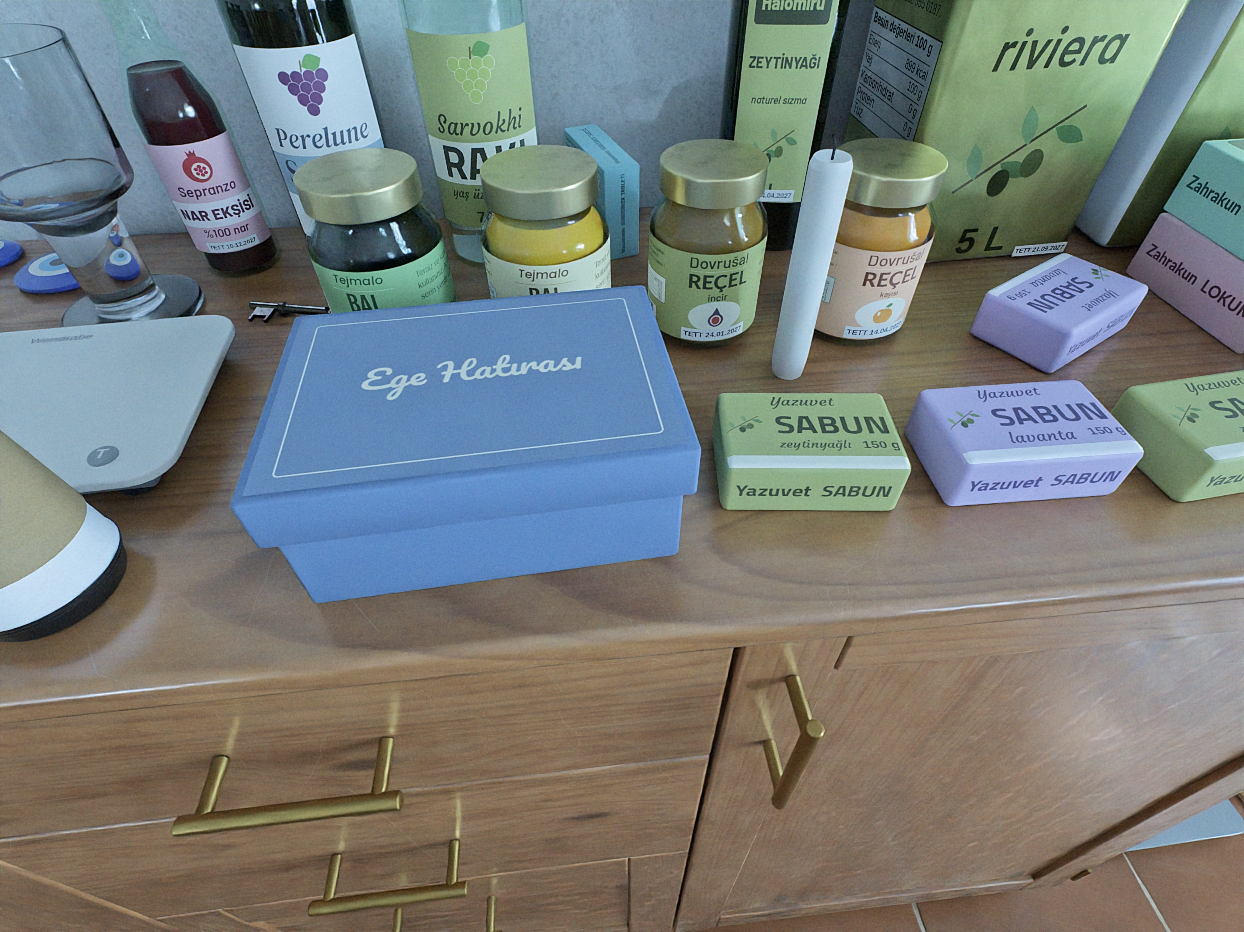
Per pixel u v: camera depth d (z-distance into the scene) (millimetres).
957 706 421
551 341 309
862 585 299
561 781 427
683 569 306
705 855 594
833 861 689
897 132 452
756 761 437
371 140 439
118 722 311
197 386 373
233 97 507
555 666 317
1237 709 475
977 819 625
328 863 497
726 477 314
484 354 303
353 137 427
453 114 423
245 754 350
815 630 292
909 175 355
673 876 638
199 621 291
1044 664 388
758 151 379
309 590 288
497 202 351
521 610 292
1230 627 360
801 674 350
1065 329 383
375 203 343
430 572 292
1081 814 648
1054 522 323
